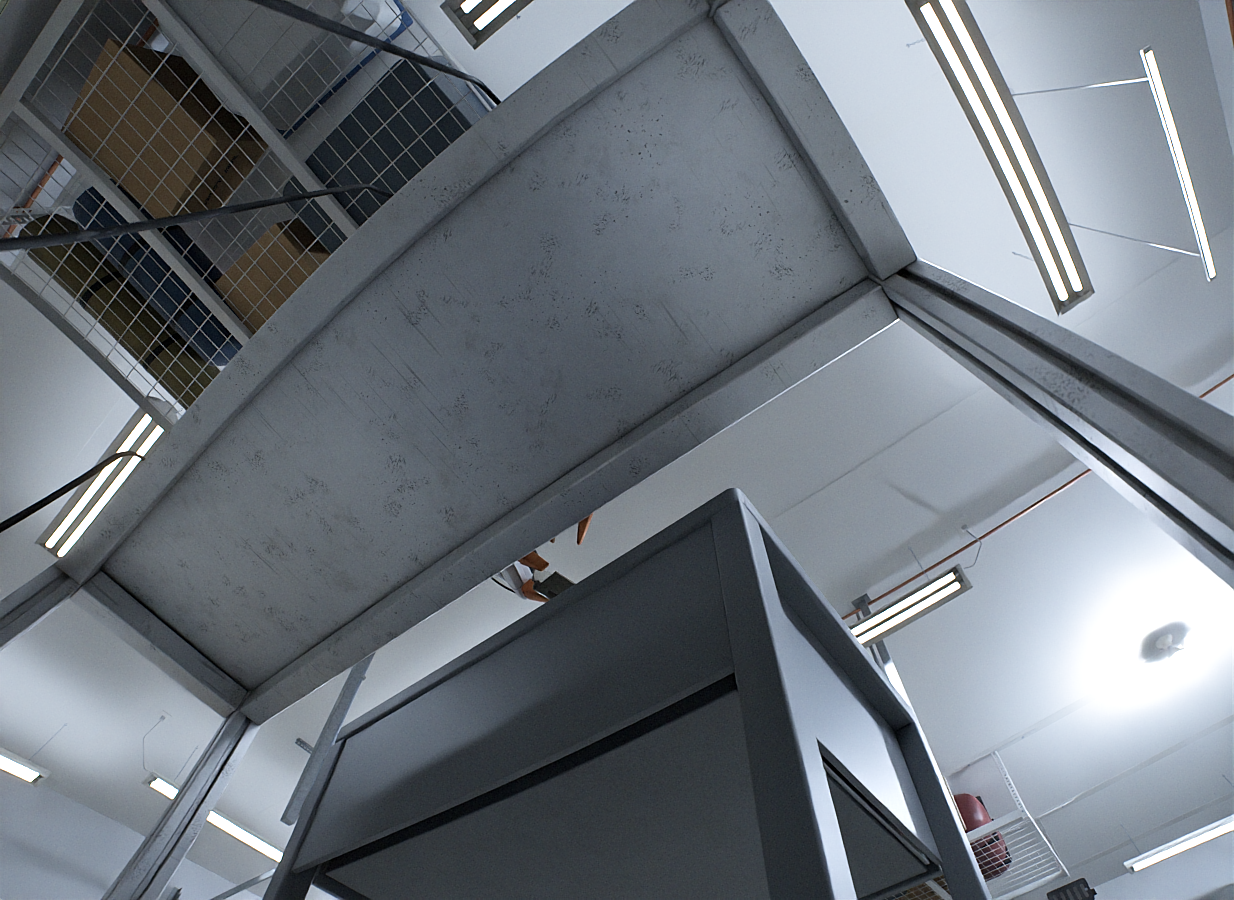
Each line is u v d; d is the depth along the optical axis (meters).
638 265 0.536
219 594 0.691
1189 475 0.203
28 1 1.415
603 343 0.568
